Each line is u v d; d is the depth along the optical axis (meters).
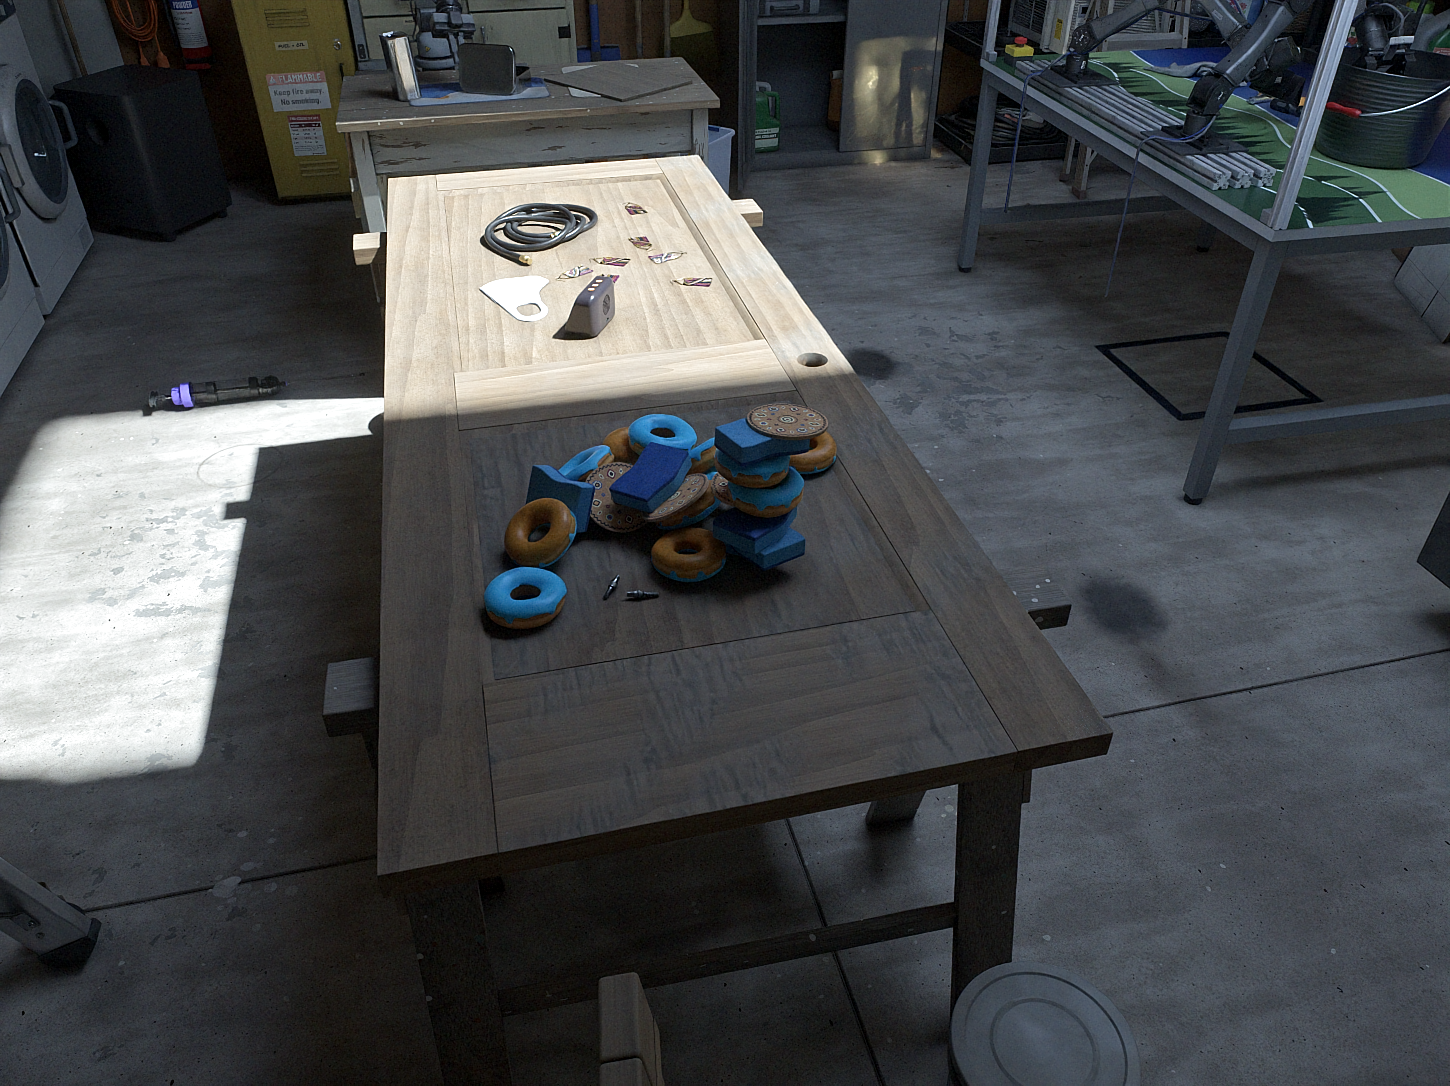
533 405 1.706
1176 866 1.888
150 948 1.751
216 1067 1.594
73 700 2.201
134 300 3.764
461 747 1.129
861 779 1.097
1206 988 1.703
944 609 1.311
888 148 4.995
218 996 1.685
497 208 2.444
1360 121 2.623
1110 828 1.954
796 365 1.817
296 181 4.446
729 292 2.073
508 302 2.034
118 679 2.251
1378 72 2.535
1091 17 4.454
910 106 4.895
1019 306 3.748
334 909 1.813
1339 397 3.241
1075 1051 1.381
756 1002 1.683
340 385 3.274
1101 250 4.163
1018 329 3.602
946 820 1.968
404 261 2.171
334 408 3.162
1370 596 2.487
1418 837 1.939
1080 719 1.165
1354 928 1.789
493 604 1.280
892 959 1.743
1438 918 1.804
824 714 1.170
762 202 4.572
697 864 1.889
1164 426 3.098
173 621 2.400
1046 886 1.855
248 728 2.142
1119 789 2.027
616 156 2.988
